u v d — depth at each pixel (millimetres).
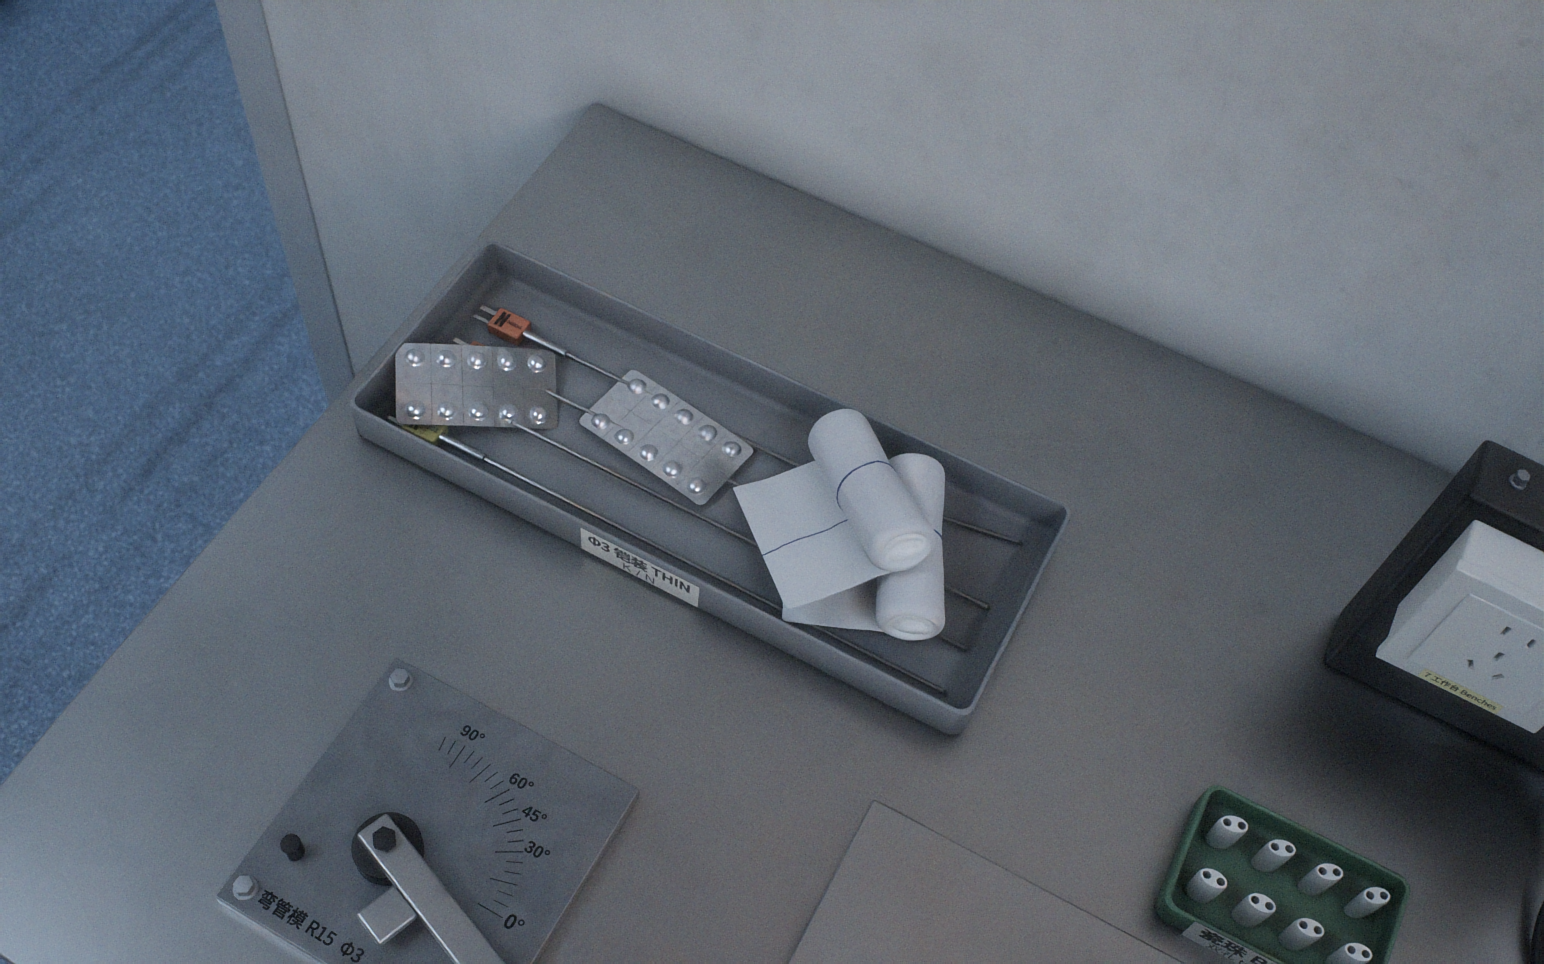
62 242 2035
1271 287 842
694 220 953
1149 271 878
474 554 815
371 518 824
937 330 914
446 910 684
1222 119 774
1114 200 851
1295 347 866
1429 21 672
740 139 966
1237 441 879
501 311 891
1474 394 824
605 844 722
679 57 938
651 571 794
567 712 768
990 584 816
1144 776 764
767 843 736
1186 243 849
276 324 1975
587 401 870
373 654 781
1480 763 775
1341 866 736
